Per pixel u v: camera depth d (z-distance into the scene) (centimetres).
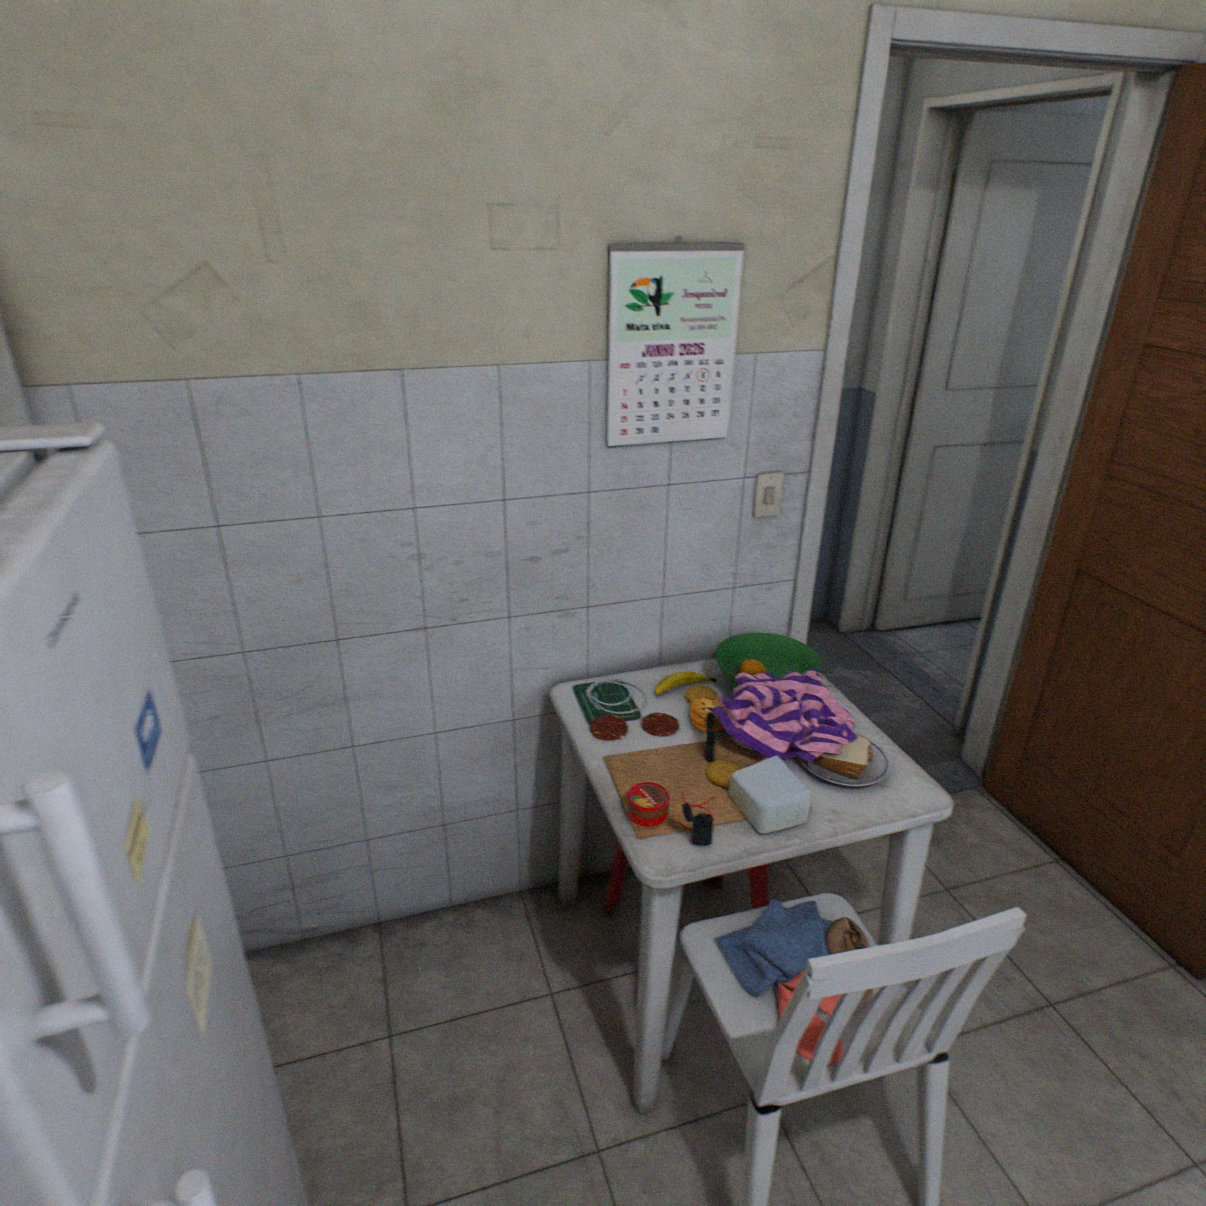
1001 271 319.9
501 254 164.4
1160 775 218.2
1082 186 313.6
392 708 201.4
